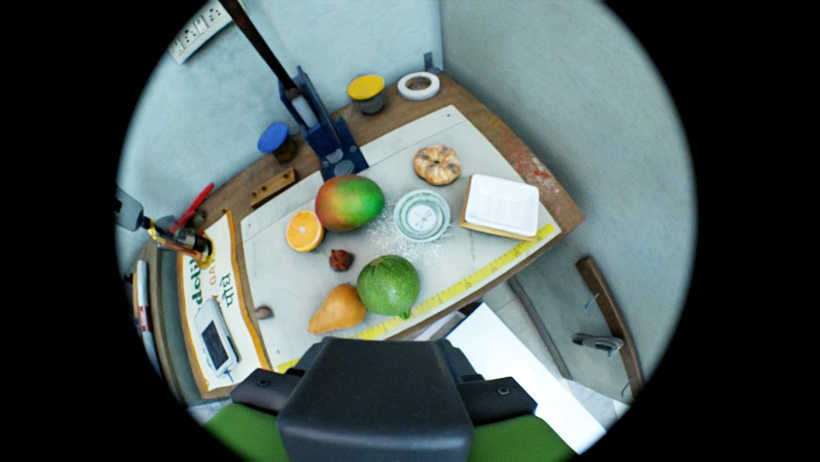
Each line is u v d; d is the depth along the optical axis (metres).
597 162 0.308
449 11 0.419
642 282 0.273
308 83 0.310
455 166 0.388
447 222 0.347
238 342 0.372
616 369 0.381
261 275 0.388
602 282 0.393
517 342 0.328
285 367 0.311
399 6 0.404
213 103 0.376
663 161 0.170
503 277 0.356
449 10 0.416
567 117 0.326
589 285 0.438
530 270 0.785
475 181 0.341
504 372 0.311
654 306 0.240
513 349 0.325
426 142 0.446
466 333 0.351
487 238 0.351
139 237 0.448
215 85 0.345
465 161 0.414
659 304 0.225
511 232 0.312
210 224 0.519
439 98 0.546
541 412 0.262
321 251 0.388
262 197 0.487
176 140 0.368
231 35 0.276
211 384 0.328
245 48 0.322
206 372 0.343
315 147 0.345
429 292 0.333
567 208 0.380
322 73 0.484
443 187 0.399
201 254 0.430
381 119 0.544
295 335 0.334
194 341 0.380
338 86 0.541
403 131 0.468
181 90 0.288
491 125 0.485
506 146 0.456
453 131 0.447
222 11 0.200
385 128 0.529
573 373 0.683
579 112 0.293
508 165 0.397
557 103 0.330
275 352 0.325
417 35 0.499
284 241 0.409
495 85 0.467
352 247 0.382
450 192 0.393
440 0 0.412
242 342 0.371
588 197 0.368
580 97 0.273
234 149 0.516
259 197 0.489
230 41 0.286
